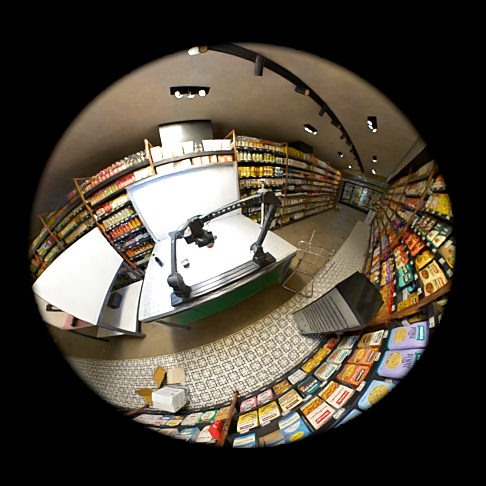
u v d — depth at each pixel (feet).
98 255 1.930
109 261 2.494
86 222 1.746
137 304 3.270
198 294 1.999
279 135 4.780
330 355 1.226
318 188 9.146
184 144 2.829
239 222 5.049
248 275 2.464
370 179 7.464
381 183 6.234
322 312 1.881
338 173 9.532
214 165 3.736
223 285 2.185
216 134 4.443
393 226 2.181
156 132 2.214
